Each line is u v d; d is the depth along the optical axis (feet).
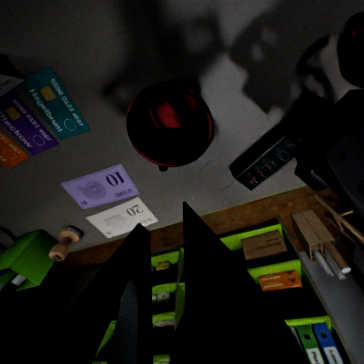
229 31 0.688
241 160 0.970
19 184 1.122
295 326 3.690
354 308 5.087
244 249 5.421
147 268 0.322
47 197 1.177
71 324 0.215
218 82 0.785
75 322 0.215
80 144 0.962
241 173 0.935
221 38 0.700
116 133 0.924
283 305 4.881
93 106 0.852
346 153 0.270
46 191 1.148
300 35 0.690
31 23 0.689
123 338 0.265
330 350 3.234
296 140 0.828
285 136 0.819
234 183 1.082
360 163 0.273
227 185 1.091
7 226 1.344
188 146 0.792
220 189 1.109
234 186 1.094
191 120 0.869
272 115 0.857
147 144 0.742
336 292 5.421
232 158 0.990
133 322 0.268
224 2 0.644
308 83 0.779
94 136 0.936
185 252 0.214
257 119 0.870
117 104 0.845
